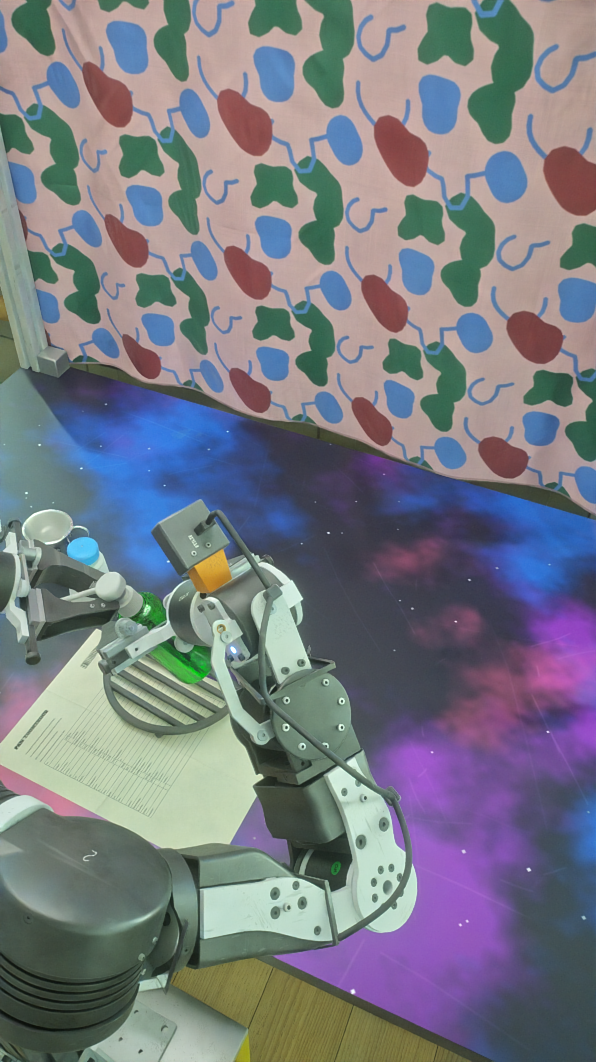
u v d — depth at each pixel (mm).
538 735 1008
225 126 1103
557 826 929
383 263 1151
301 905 564
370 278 1176
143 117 1158
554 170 983
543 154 972
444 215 1059
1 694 1030
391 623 1121
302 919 562
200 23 1030
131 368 1481
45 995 459
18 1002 462
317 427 1556
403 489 1306
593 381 1157
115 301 1401
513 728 1014
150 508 1263
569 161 974
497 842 915
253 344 1323
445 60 944
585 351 1133
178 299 1352
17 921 453
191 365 1437
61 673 1053
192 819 924
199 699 1011
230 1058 1063
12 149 1257
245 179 1142
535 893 877
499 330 1136
